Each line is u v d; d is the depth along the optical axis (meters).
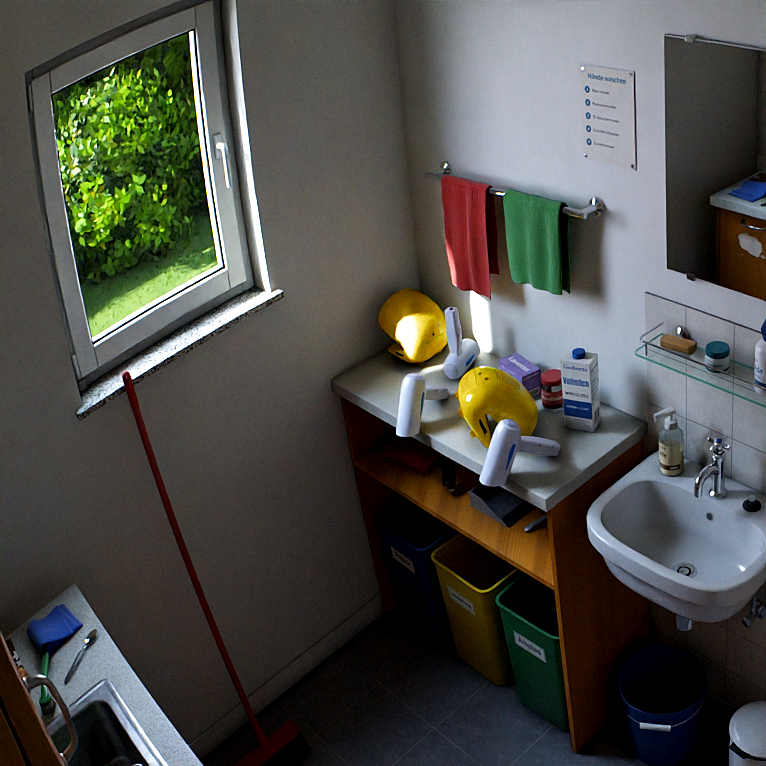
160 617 2.614
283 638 3.091
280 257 2.625
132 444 2.369
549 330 2.818
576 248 2.601
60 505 2.195
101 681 1.885
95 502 2.303
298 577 3.077
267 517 2.890
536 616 3.118
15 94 1.664
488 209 2.666
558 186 2.539
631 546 2.594
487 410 2.539
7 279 1.845
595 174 2.438
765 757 2.646
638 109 2.256
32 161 1.795
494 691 3.181
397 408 2.798
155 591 2.574
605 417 2.738
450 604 3.141
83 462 2.233
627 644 3.028
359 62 2.600
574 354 2.580
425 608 3.283
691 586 2.271
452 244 2.810
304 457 2.952
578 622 2.760
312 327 2.817
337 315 2.886
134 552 2.470
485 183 2.716
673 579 2.290
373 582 3.391
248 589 2.901
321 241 2.734
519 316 2.877
